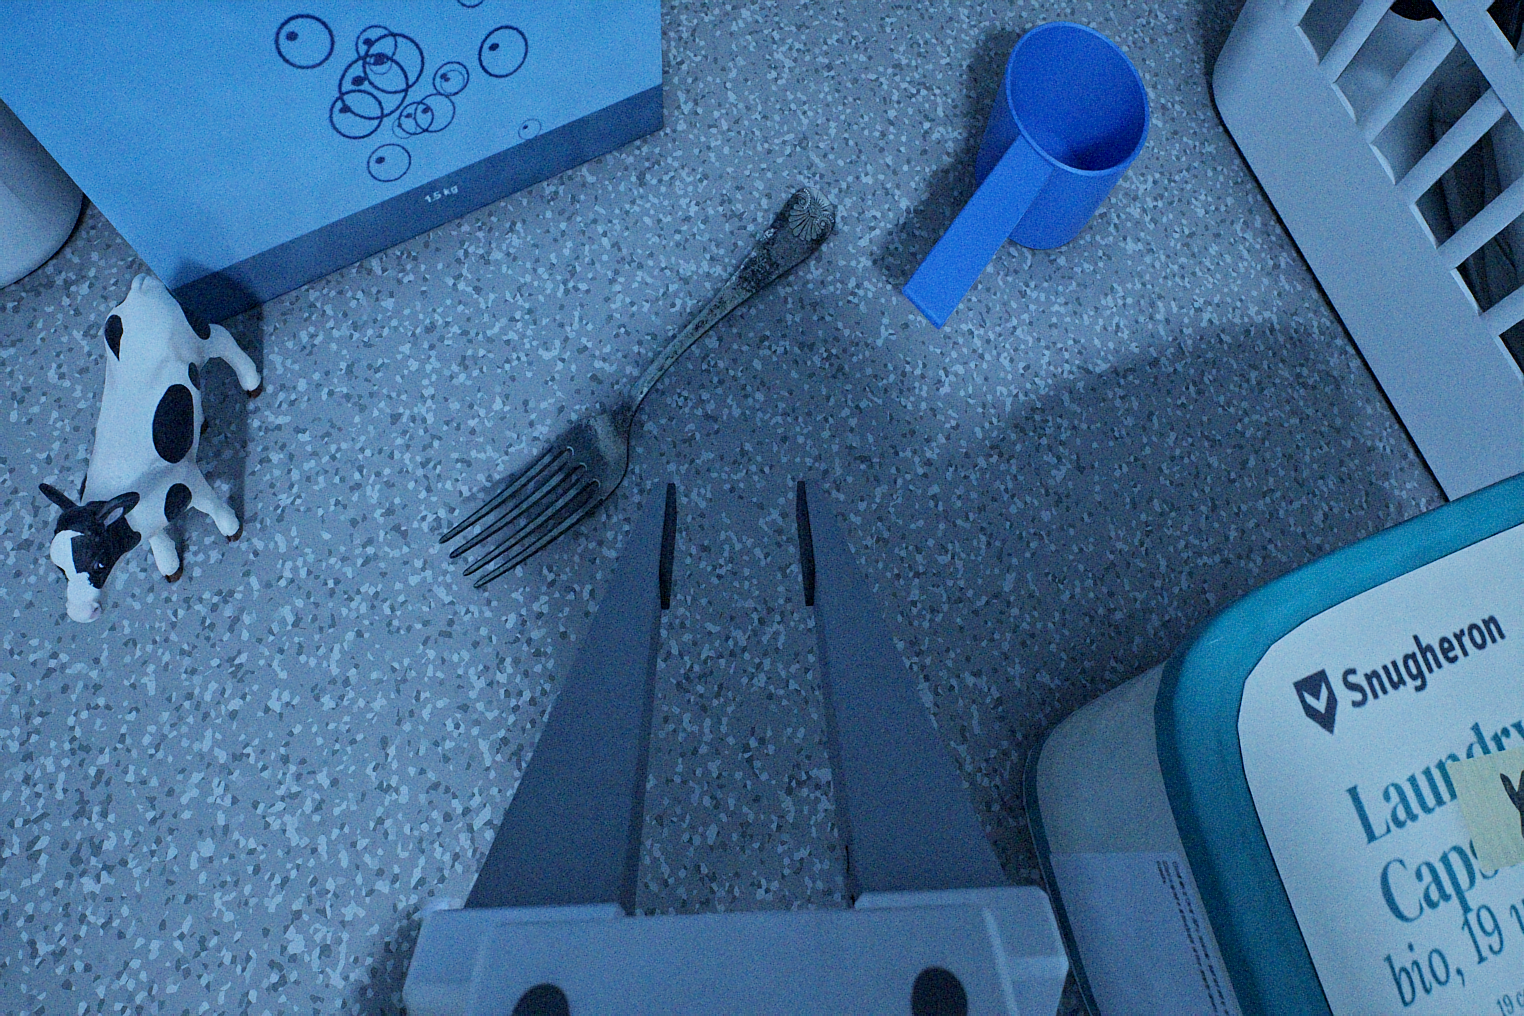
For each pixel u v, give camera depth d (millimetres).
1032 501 313
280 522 278
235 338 294
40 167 277
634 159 335
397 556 279
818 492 206
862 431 313
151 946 240
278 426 287
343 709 264
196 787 253
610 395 304
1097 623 302
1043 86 344
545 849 126
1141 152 367
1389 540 188
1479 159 364
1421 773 175
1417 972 163
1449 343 309
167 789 252
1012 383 326
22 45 199
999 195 296
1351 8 402
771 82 354
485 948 90
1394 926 165
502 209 321
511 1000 85
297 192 271
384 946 247
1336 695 178
